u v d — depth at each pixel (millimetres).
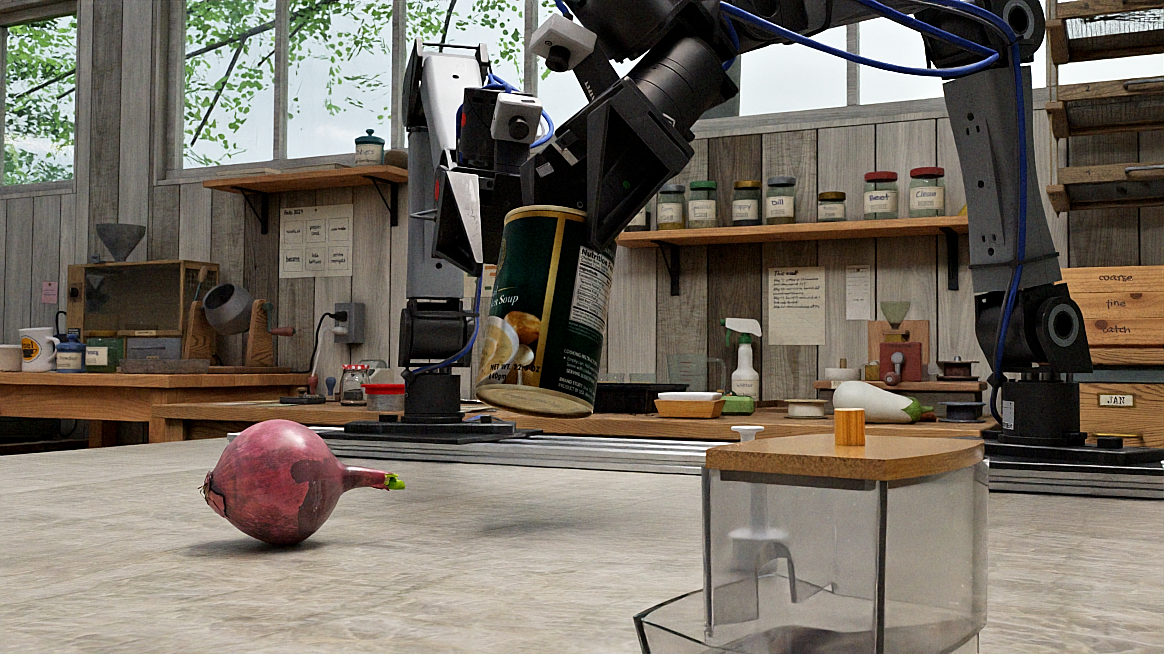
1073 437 955
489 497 867
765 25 814
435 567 571
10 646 409
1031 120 959
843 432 363
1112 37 2253
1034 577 555
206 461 1158
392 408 2414
